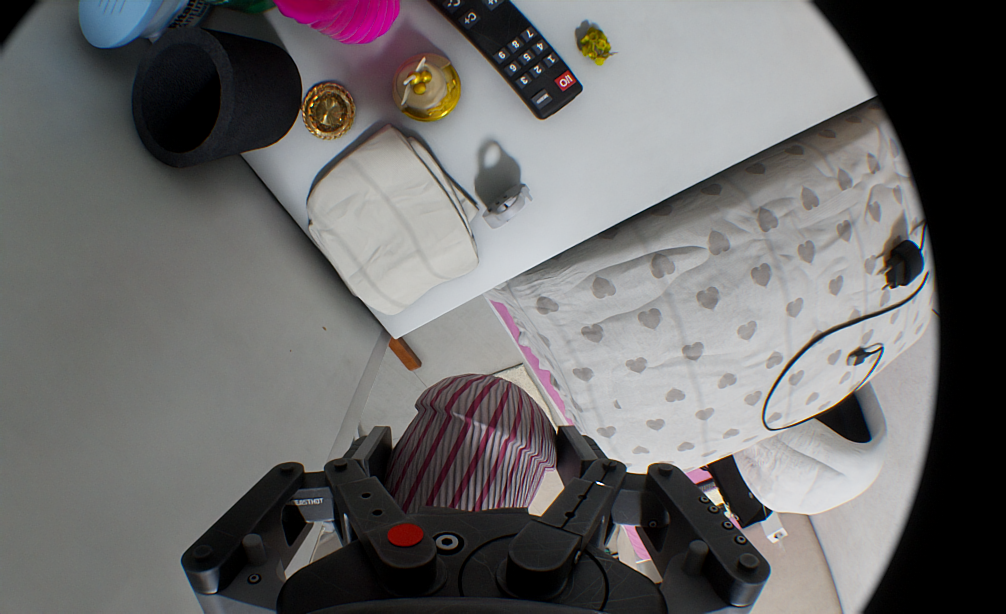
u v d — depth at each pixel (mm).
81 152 155
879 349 199
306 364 279
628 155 255
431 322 1376
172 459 158
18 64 99
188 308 204
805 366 247
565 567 57
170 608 117
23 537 75
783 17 128
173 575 128
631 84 219
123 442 138
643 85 216
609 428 390
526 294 358
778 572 933
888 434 422
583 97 235
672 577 59
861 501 550
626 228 299
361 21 183
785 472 392
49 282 125
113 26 145
